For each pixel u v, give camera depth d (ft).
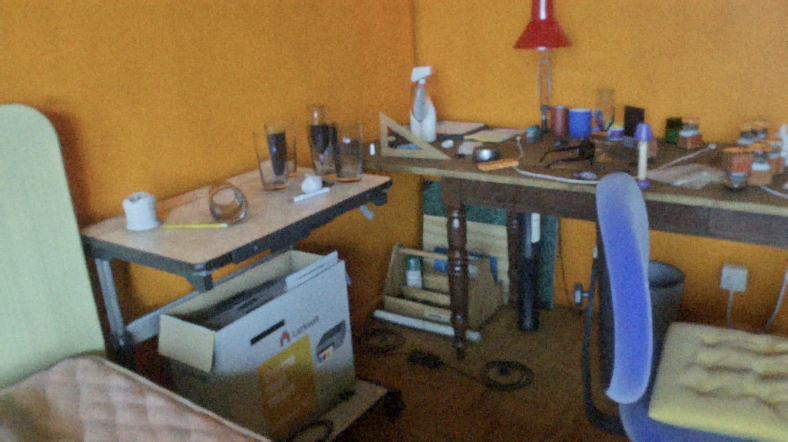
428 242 9.387
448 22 8.407
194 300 5.566
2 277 4.281
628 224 3.539
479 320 8.258
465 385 7.046
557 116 7.603
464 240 7.026
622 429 4.433
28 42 4.548
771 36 6.409
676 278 7.426
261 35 6.432
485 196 6.639
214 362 5.066
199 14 5.772
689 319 7.758
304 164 7.225
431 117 7.674
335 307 6.176
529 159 6.658
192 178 5.957
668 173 5.816
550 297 8.511
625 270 3.416
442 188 6.880
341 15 7.415
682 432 3.758
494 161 6.449
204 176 6.071
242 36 6.229
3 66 4.425
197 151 5.964
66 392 4.191
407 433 6.315
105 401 4.092
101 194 5.203
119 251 4.530
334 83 7.472
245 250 4.338
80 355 4.733
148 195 4.880
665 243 7.678
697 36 6.804
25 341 4.469
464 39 8.353
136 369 5.217
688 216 5.507
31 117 4.291
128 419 3.874
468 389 6.969
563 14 7.542
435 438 6.214
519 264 7.867
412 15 8.628
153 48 5.426
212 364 5.090
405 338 8.129
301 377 5.872
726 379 3.936
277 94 6.730
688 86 7.009
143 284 5.654
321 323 6.023
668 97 7.163
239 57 6.234
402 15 8.434
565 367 7.247
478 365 7.416
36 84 4.640
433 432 6.304
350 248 8.148
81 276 4.756
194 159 5.947
